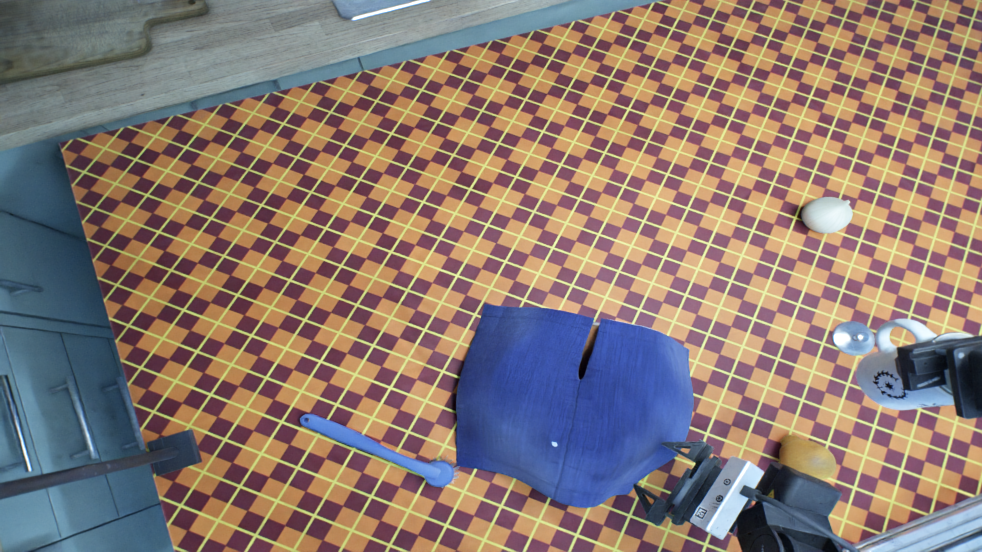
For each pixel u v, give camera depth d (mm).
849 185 923
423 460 767
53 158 1017
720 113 952
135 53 912
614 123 936
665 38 992
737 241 884
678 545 751
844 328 843
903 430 810
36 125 879
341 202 872
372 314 823
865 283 874
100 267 824
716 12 1014
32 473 883
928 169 939
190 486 743
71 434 1002
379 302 828
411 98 932
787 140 943
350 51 967
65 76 907
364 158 896
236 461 755
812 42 1004
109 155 876
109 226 843
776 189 915
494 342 774
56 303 1137
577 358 754
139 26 920
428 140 911
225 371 789
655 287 856
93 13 923
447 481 726
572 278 853
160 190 863
